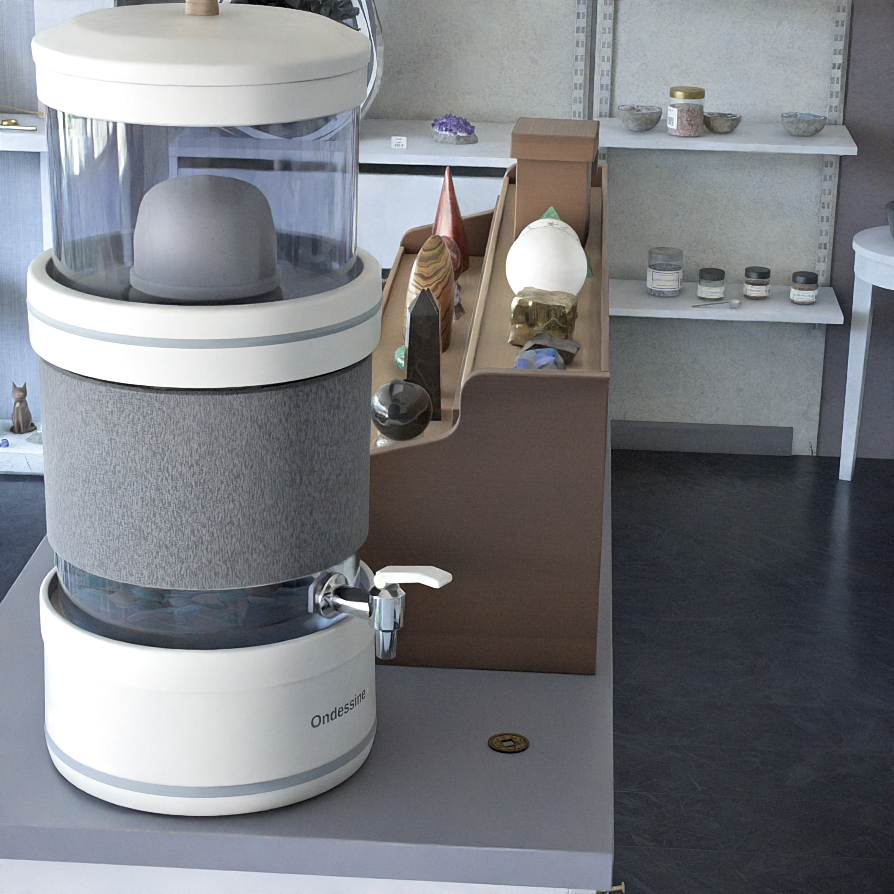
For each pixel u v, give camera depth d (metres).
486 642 1.717
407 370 1.850
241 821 1.489
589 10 5.061
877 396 5.307
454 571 1.700
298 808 1.508
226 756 1.471
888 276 4.863
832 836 3.579
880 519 4.960
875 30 5.033
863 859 3.511
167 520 1.422
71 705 1.499
